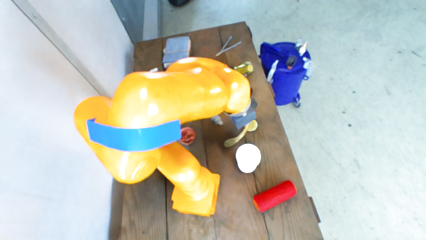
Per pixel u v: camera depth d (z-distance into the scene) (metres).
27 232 0.430
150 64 1.036
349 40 1.833
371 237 1.115
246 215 0.645
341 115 1.487
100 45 0.866
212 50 1.031
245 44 1.023
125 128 0.241
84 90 0.703
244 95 0.414
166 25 2.274
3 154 0.409
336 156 1.348
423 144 1.320
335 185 1.263
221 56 1.002
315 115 1.512
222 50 1.013
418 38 1.746
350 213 1.181
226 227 0.636
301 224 0.615
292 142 1.433
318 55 1.792
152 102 0.237
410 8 1.933
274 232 0.613
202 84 0.311
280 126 0.781
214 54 1.015
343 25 1.935
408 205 1.167
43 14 0.578
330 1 2.129
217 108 0.346
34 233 0.444
